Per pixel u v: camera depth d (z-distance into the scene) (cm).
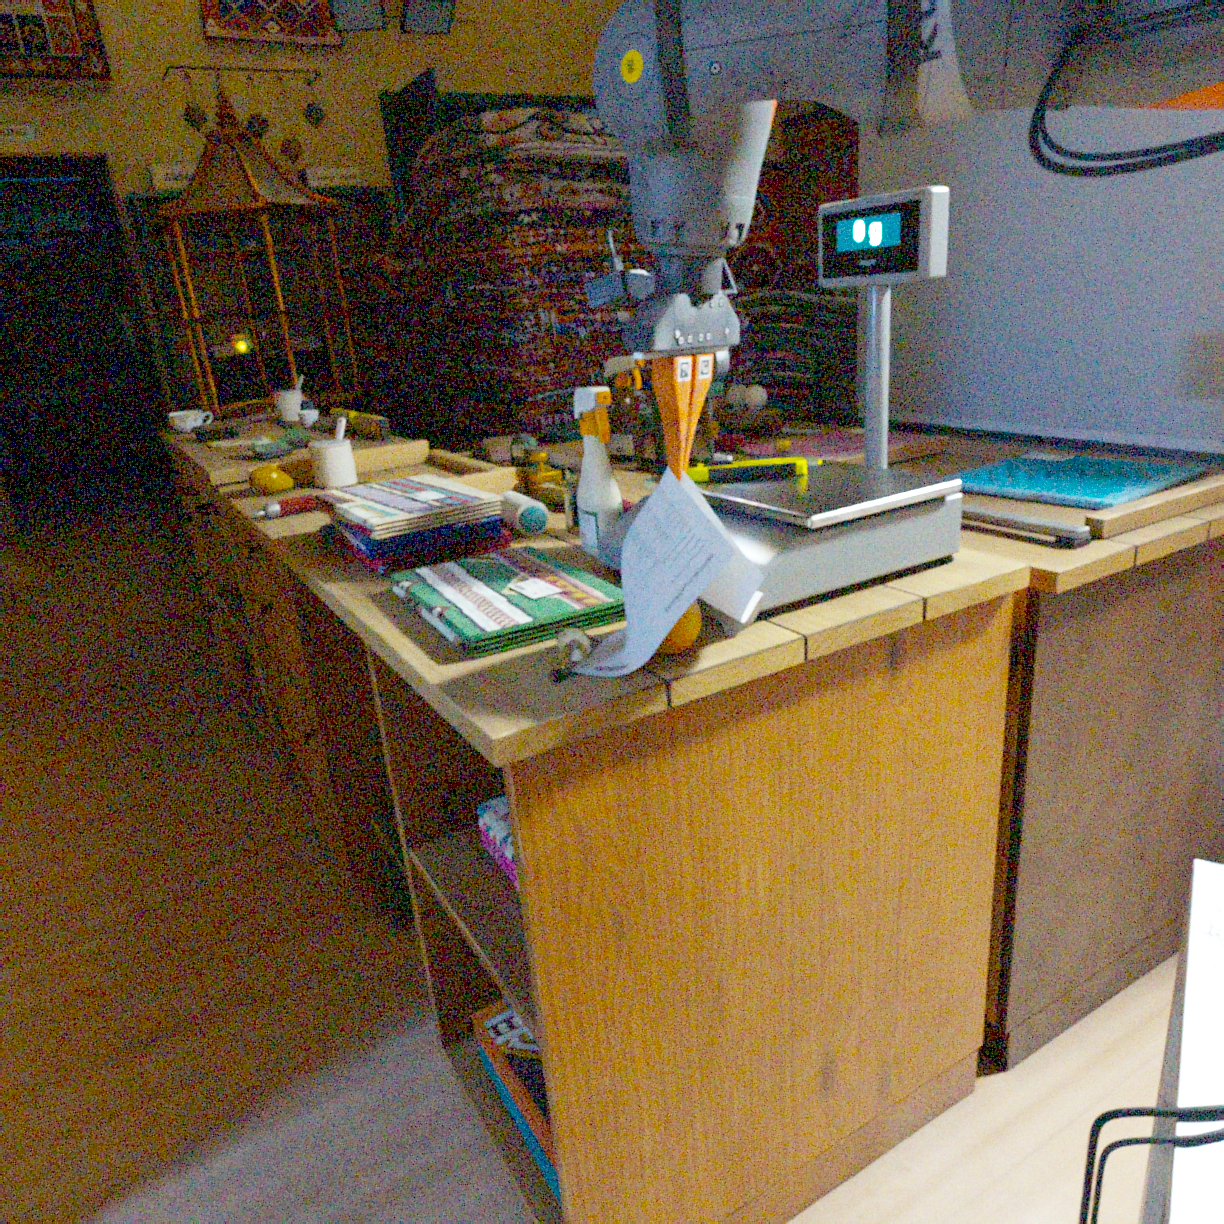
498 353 296.6
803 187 671.9
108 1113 144.2
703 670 85.3
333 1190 128.3
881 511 101.1
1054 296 199.2
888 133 65.2
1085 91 58.9
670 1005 97.1
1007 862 126.7
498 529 129.0
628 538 87.2
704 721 89.5
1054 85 58.5
